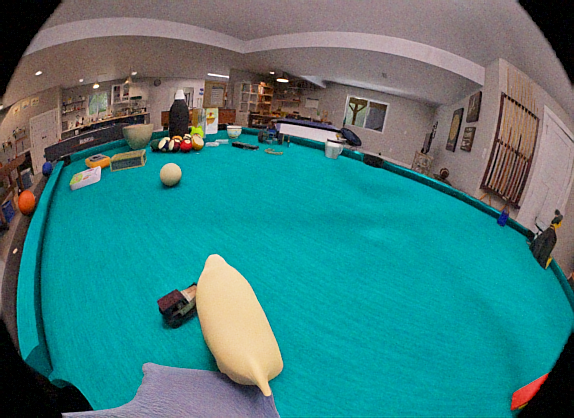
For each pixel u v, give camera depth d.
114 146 0.738
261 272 0.236
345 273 0.252
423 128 4.815
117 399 0.051
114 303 0.137
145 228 0.265
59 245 0.156
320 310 0.195
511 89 0.674
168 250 0.236
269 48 2.465
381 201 0.505
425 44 1.351
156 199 0.351
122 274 0.175
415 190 0.677
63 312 0.084
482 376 0.076
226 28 1.966
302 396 0.107
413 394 0.094
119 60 2.147
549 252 0.209
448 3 0.455
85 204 0.276
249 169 0.584
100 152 0.672
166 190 0.393
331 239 0.320
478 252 0.322
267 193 0.446
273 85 6.998
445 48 1.185
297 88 6.564
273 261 0.257
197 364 0.118
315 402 0.102
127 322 0.126
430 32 1.042
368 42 1.746
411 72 2.039
